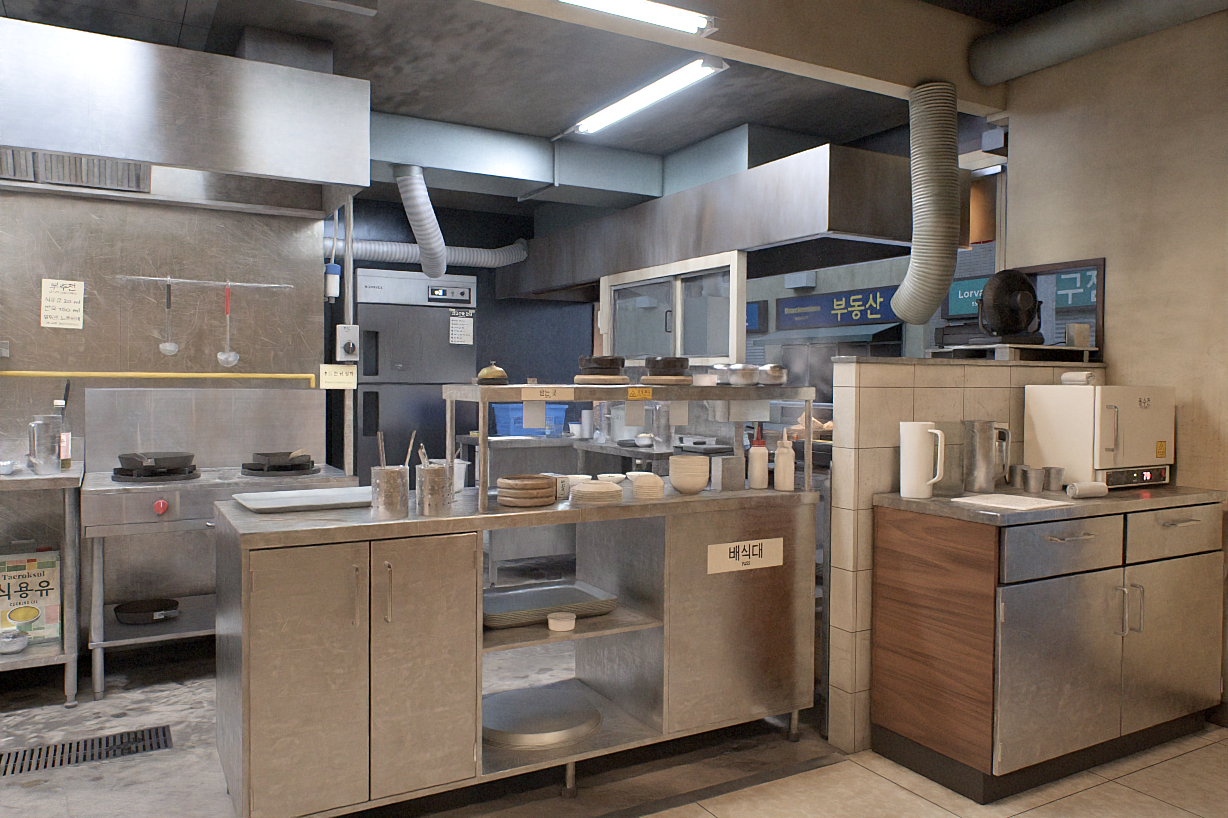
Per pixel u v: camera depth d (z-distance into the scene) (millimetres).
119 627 3547
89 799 2572
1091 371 3523
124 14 3482
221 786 2660
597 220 6008
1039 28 3520
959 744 2641
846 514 2934
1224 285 3186
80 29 3636
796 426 5355
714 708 2816
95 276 3875
